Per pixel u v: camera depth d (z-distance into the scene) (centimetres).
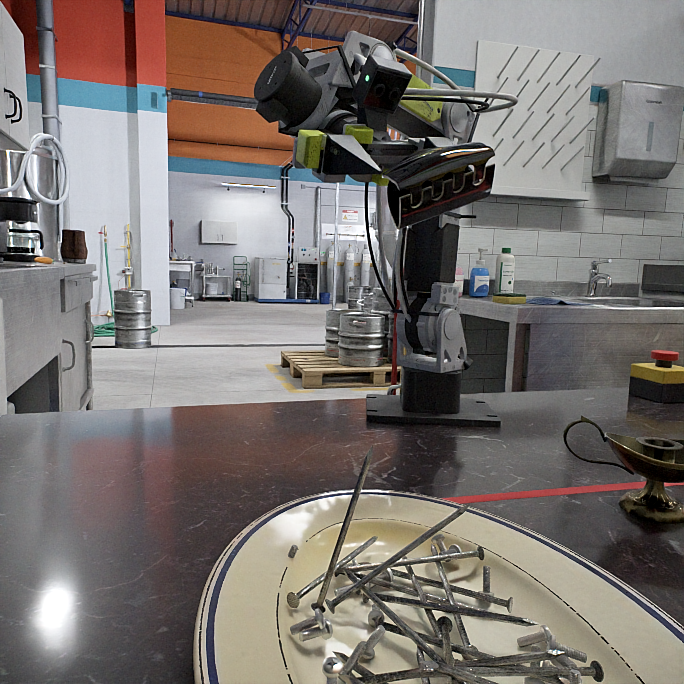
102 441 66.2
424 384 79.0
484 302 181.0
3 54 258.0
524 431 75.5
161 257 800.4
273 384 447.1
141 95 767.2
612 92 224.3
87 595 36.4
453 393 79.0
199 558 41.0
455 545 39.2
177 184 1301.1
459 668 26.3
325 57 62.3
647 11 232.7
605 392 101.7
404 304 78.4
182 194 1306.8
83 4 753.6
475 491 54.8
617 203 241.1
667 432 77.6
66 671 29.9
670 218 249.4
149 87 768.6
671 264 252.8
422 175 47.5
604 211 239.9
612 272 245.0
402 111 69.5
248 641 28.6
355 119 59.1
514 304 182.6
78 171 776.3
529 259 233.2
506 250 219.1
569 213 235.4
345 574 34.6
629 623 31.2
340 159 51.7
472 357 232.0
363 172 50.3
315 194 1390.7
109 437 67.7
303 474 57.6
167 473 56.9
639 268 248.5
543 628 31.5
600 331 172.9
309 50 62.8
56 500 50.1
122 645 31.9
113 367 496.5
